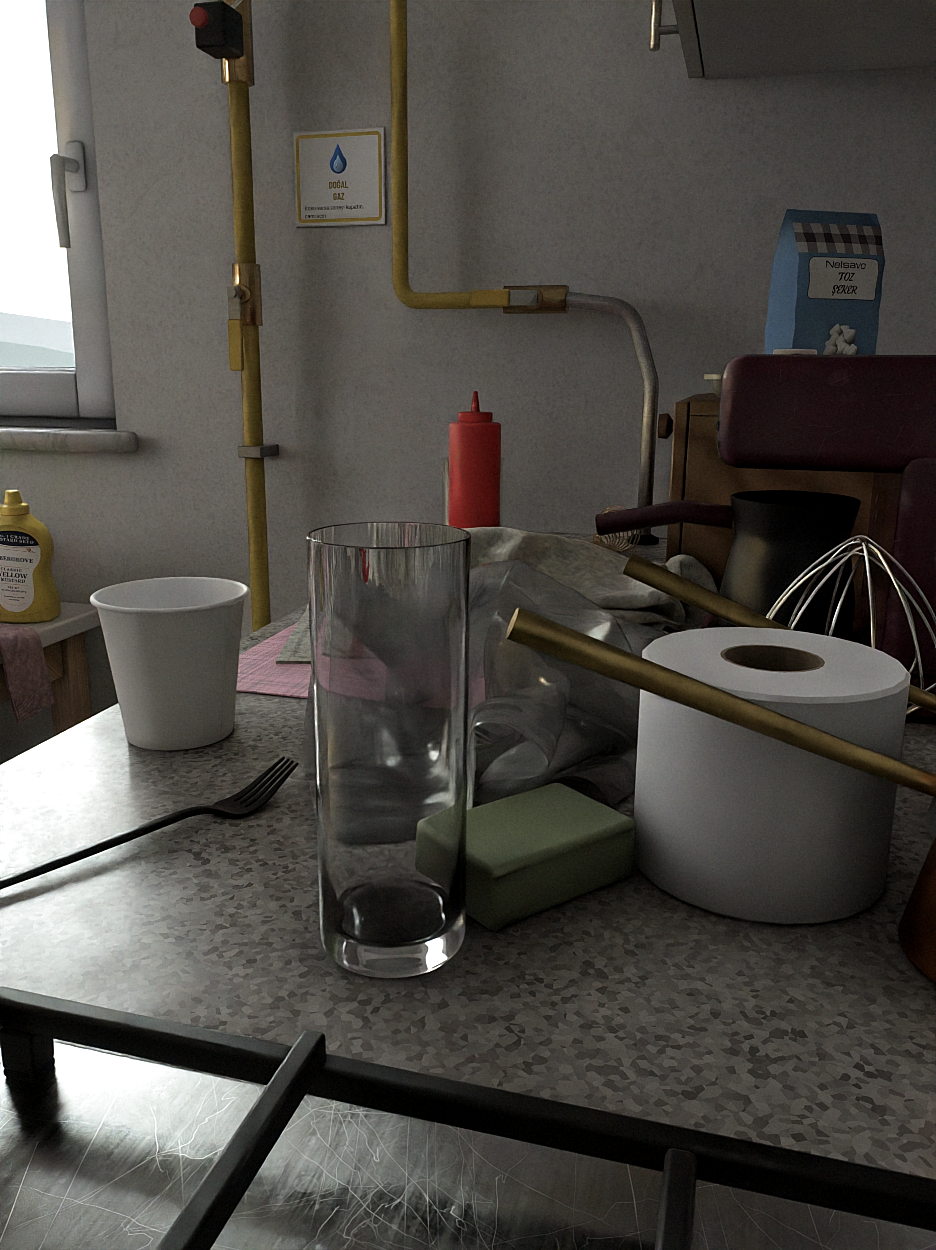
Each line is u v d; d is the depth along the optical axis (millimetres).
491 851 401
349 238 1356
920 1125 296
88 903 415
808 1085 312
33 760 564
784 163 1195
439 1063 321
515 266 1306
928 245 1175
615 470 1334
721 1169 248
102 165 1426
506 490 1380
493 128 1273
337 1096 275
